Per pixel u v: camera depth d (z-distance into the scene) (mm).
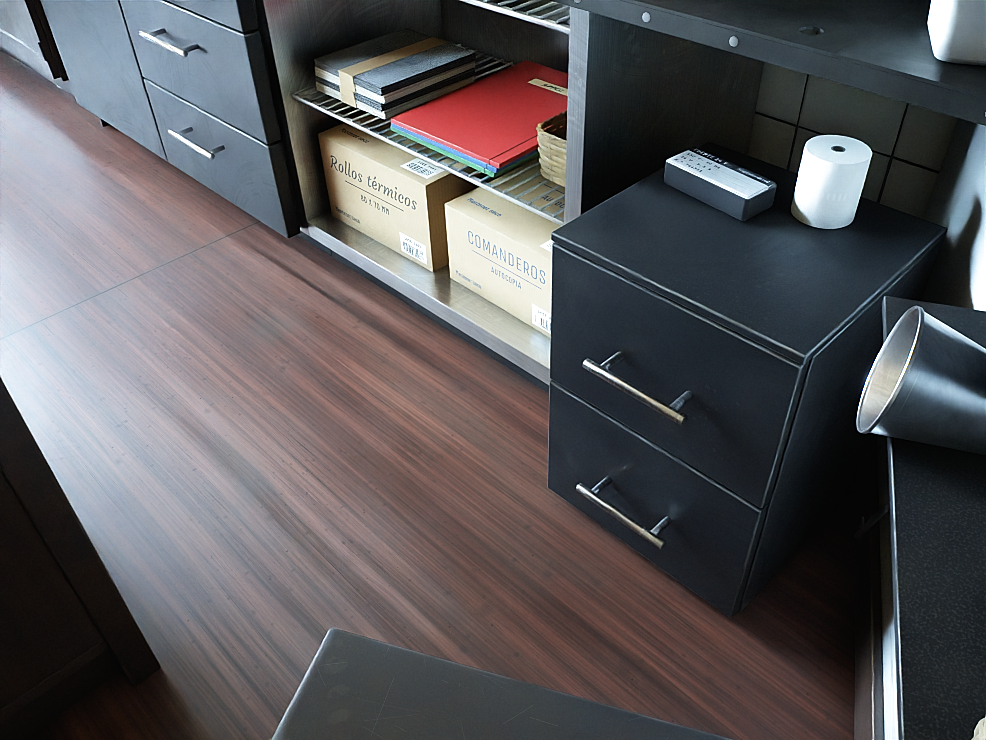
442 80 1457
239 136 1613
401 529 1229
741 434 885
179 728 1009
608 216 971
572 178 1071
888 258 892
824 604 1114
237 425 1403
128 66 1845
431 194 1429
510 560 1182
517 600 1132
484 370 1491
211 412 1428
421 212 1454
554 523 1229
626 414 1011
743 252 908
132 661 1024
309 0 1453
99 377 1506
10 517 818
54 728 1013
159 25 1631
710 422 911
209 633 1107
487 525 1230
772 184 953
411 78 1403
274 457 1345
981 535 422
